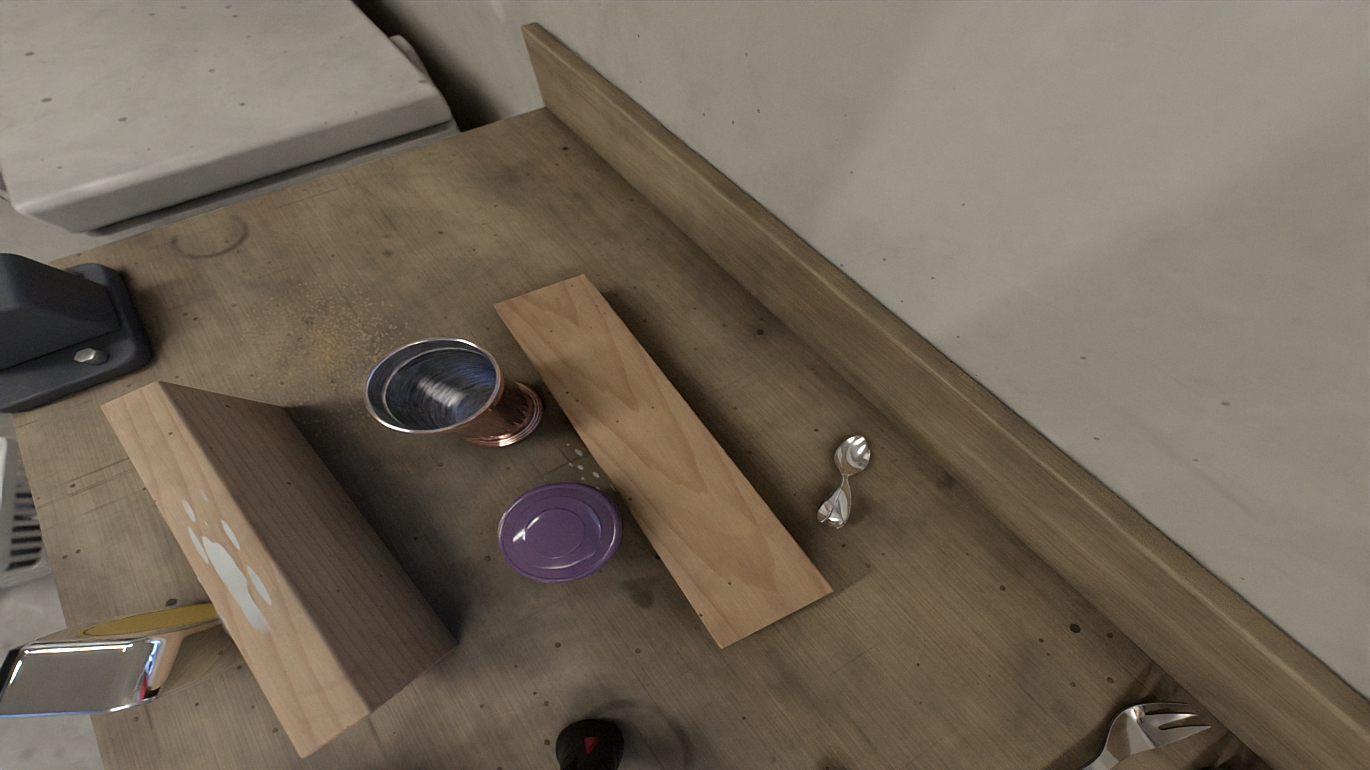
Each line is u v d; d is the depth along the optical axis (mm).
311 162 577
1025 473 257
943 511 314
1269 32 109
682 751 258
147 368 355
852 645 280
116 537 304
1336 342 135
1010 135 168
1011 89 158
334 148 571
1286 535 184
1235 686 235
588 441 295
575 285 346
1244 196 131
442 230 415
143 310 378
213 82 560
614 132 391
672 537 271
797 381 355
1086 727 264
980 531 309
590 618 286
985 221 198
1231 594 215
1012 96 160
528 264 400
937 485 322
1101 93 140
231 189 571
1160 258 156
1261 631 209
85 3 629
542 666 275
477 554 301
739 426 339
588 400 307
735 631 251
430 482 320
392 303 382
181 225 416
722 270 399
